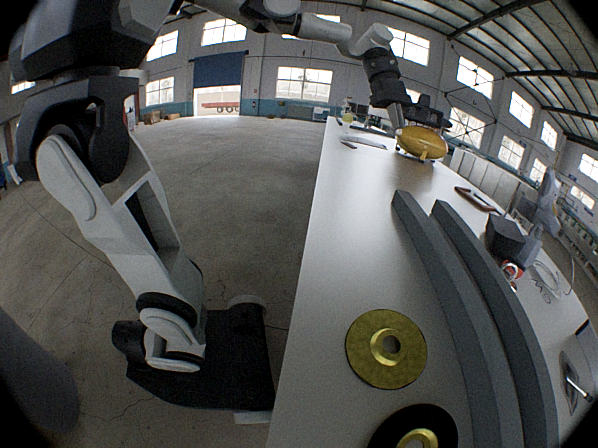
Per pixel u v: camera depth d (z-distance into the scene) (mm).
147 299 279
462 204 573
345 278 254
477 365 113
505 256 298
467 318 159
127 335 423
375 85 375
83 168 131
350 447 83
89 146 138
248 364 595
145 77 9817
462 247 316
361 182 574
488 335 130
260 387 511
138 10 78
